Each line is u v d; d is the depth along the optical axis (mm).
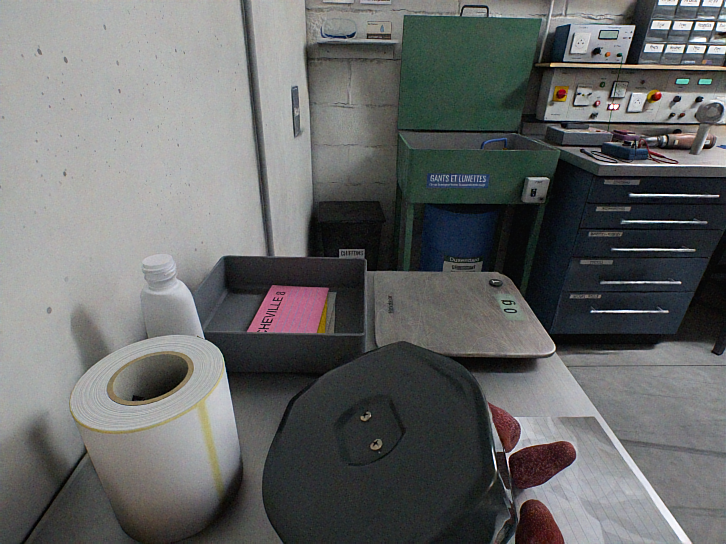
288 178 1345
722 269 2309
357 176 2166
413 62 1849
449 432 224
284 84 1257
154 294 312
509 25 1783
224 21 662
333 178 2167
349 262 523
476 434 216
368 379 294
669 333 1833
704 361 1826
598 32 1752
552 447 274
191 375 246
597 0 1827
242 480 294
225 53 668
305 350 381
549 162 1628
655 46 1783
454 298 497
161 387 274
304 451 256
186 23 510
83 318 316
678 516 1184
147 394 270
